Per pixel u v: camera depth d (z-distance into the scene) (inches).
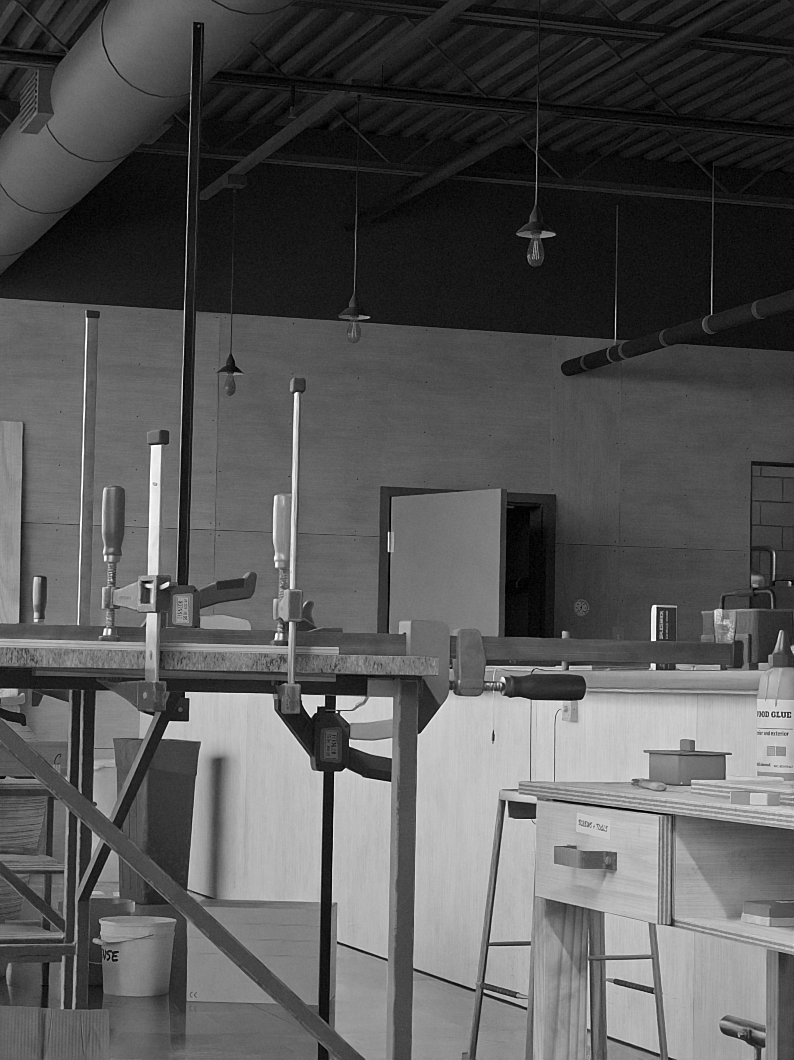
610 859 121.46
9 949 221.76
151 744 199.47
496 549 532.63
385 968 362.17
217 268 553.15
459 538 542.49
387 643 143.52
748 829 117.95
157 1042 282.64
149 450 545.97
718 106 537.15
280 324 556.86
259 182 557.25
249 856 450.85
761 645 306.16
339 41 491.44
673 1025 276.78
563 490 576.00
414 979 349.10
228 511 550.81
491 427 571.28
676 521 584.52
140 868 134.16
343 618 557.78
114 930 324.57
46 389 539.58
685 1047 273.62
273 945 319.64
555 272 578.45
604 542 578.51
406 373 565.54
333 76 518.24
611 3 456.35
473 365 570.72
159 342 547.98
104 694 539.96
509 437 572.53
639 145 576.88
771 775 135.77
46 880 334.09
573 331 579.07
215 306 552.54
